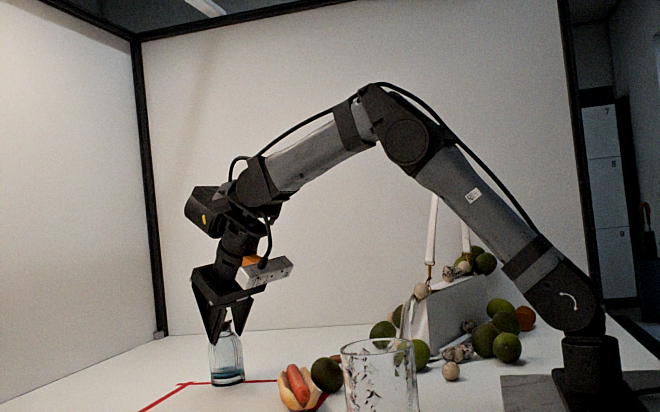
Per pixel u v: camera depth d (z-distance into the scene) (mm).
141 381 1026
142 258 1422
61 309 1137
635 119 4982
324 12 1369
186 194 1452
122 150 1390
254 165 853
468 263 1162
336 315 1359
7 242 1026
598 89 5069
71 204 1197
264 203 852
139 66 1465
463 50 1292
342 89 1357
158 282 1448
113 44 1401
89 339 1205
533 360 897
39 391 1032
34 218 1094
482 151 1281
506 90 1269
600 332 669
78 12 1254
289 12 1382
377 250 1336
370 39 1342
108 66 1372
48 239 1123
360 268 1346
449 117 1298
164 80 1468
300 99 1382
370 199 1341
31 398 989
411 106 801
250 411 795
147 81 1479
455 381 832
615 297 5028
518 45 1264
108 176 1327
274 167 833
